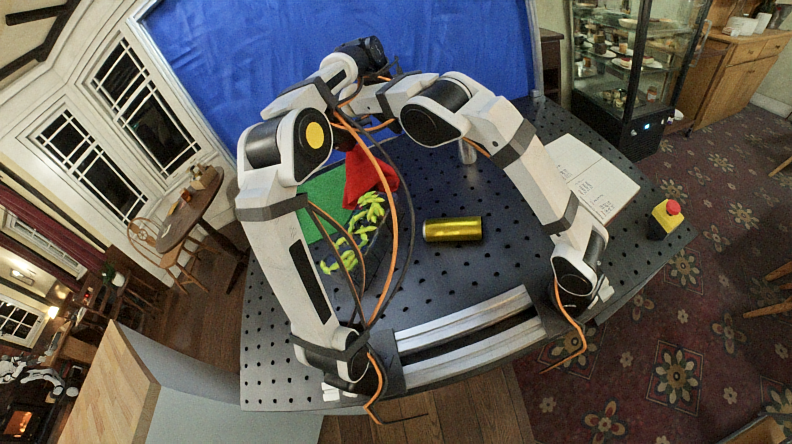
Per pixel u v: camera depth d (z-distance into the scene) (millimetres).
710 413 362
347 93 365
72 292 1717
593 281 251
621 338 779
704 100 872
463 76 274
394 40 686
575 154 596
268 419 728
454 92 264
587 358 812
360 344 310
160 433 344
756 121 847
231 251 1810
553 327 355
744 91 787
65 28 607
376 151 924
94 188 1338
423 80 274
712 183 871
